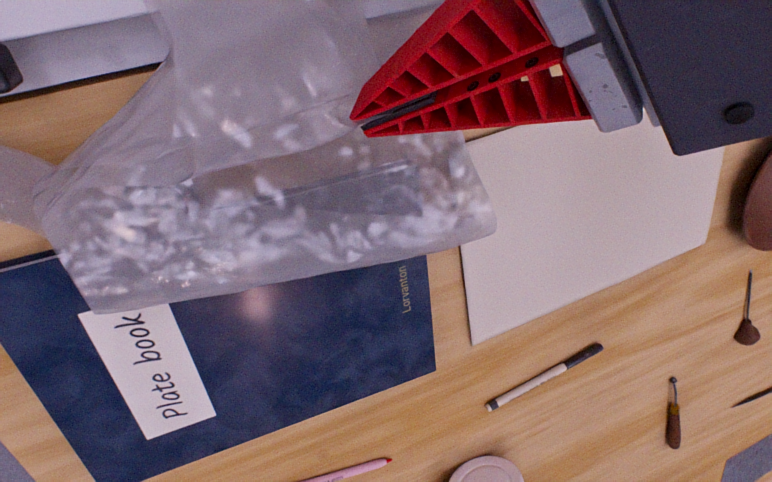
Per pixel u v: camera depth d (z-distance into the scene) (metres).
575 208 0.450
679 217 0.511
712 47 0.108
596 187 0.448
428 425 0.521
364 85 0.182
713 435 0.800
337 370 0.418
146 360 0.349
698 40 0.108
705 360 0.677
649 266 0.530
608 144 0.430
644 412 0.680
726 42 0.107
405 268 0.395
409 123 0.175
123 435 0.370
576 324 0.535
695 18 0.104
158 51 0.282
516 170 0.407
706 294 0.603
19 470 1.216
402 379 0.451
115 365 0.342
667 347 0.625
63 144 0.286
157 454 0.389
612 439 0.681
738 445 0.857
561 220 0.451
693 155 0.476
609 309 0.545
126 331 0.334
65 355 0.326
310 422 0.456
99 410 0.353
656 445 0.740
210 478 0.443
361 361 0.423
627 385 0.631
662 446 0.749
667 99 0.122
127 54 0.277
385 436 0.504
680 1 0.102
